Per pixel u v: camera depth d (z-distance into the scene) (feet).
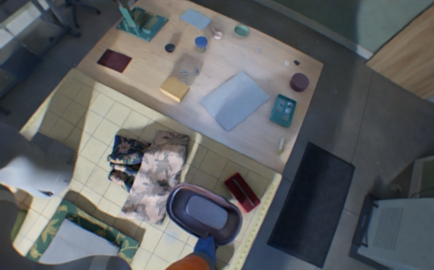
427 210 4.460
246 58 4.002
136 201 3.003
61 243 2.632
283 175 6.360
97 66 3.625
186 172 3.217
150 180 3.033
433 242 4.066
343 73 7.767
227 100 3.681
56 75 6.459
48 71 6.468
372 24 6.962
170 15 4.126
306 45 7.936
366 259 5.777
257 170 3.346
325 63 7.791
